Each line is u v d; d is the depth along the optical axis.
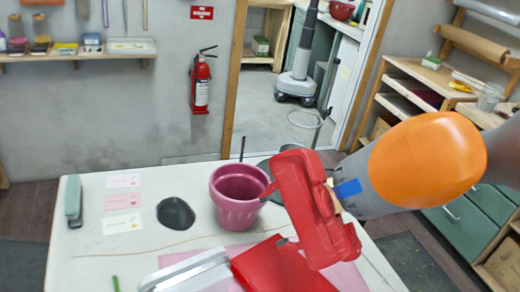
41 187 1.909
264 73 4.042
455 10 2.364
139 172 0.889
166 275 0.515
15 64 1.520
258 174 0.788
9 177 1.861
